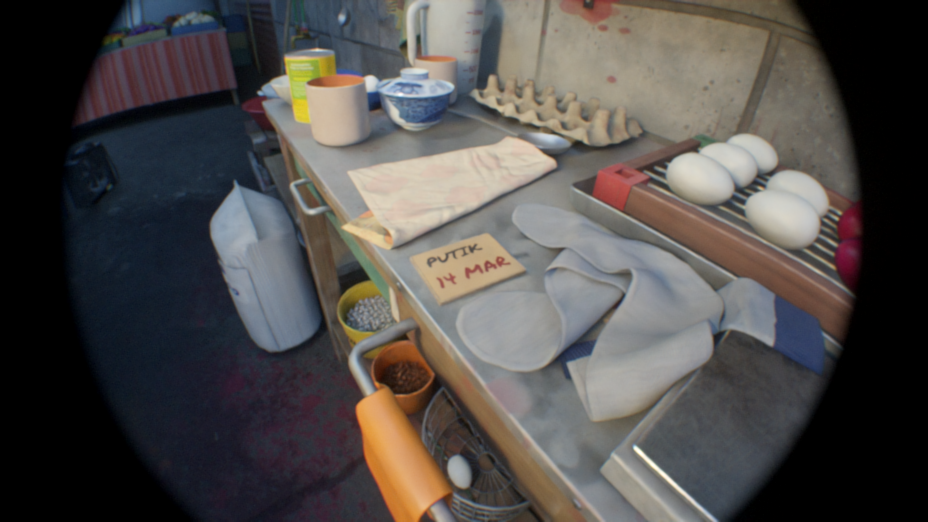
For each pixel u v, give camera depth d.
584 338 0.222
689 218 0.274
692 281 0.258
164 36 2.707
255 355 1.072
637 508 0.136
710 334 0.163
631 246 0.285
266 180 1.823
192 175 2.083
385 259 0.279
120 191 1.892
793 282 0.219
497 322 0.228
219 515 0.680
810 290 0.209
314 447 0.856
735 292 0.224
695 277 0.259
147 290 1.259
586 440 0.168
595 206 0.327
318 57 0.494
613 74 0.581
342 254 1.053
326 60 0.506
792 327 0.187
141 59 2.657
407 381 0.790
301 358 1.078
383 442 0.229
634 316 0.227
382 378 0.787
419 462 0.217
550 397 0.188
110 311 1.147
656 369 0.168
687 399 0.154
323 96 0.422
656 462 0.131
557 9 0.627
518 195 0.376
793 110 0.384
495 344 0.212
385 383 0.781
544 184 0.400
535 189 0.389
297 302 0.998
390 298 0.400
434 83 0.505
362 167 0.418
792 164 0.404
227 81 3.203
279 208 1.029
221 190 1.936
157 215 1.697
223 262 0.879
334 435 0.887
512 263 0.275
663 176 0.429
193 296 1.257
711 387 0.159
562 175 0.422
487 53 0.817
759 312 0.196
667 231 0.294
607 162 0.463
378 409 0.246
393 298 0.385
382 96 0.496
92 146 1.698
